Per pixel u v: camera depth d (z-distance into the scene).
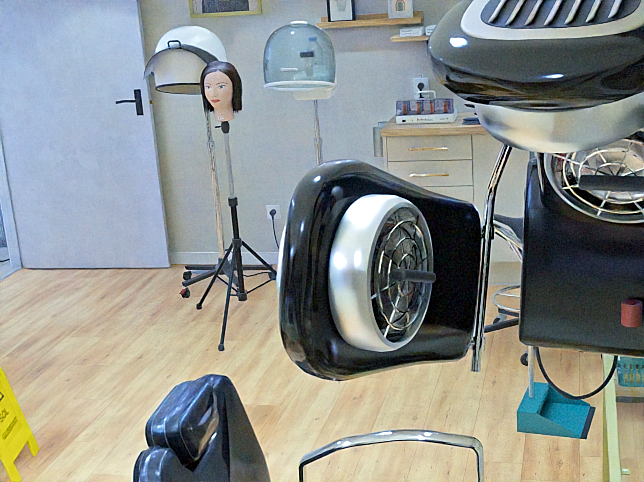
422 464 3.576
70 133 5.934
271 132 5.759
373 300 0.944
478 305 1.217
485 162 5.097
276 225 5.920
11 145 6.036
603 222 1.157
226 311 4.804
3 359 4.846
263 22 5.583
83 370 4.640
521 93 0.721
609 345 1.166
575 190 1.074
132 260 6.094
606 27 0.721
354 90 5.572
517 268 5.285
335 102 5.617
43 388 4.476
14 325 5.299
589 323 1.175
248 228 5.969
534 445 3.647
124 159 5.911
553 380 4.159
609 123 0.744
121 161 5.919
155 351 4.798
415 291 1.038
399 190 1.058
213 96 4.653
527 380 4.178
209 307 5.340
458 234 1.155
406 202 0.973
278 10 5.543
